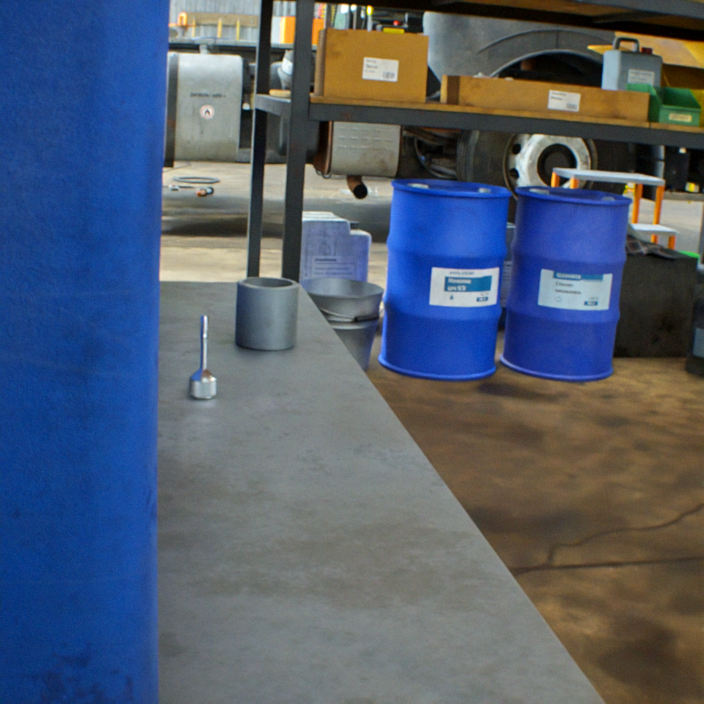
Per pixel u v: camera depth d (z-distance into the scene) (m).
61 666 0.177
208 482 0.384
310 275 3.884
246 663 0.265
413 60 3.022
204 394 0.480
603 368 3.420
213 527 0.346
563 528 2.219
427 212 3.182
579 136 3.136
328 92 3.010
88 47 0.152
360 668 0.266
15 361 0.162
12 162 0.154
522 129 3.098
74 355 0.164
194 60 5.524
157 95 0.163
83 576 0.174
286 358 0.560
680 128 3.185
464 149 6.002
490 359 3.369
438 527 0.358
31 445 0.166
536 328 3.369
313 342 0.597
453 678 0.264
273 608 0.295
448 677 0.264
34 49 0.151
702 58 4.185
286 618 0.290
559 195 3.471
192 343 0.578
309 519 0.358
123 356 0.167
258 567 0.320
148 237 0.166
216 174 9.497
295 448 0.426
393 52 3.007
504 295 4.067
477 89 3.083
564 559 2.069
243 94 6.328
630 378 3.456
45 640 0.175
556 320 3.326
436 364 3.280
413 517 0.365
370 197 8.332
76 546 0.172
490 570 0.327
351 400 0.494
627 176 5.660
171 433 0.433
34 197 0.156
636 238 3.683
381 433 0.451
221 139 5.612
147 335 0.171
